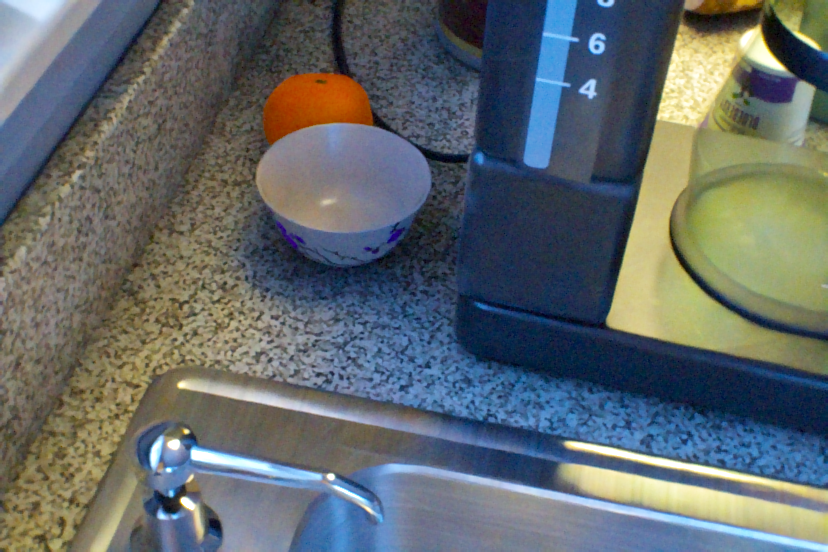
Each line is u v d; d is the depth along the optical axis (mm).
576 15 459
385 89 792
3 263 501
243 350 608
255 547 518
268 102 706
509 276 560
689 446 578
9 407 520
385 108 776
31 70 432
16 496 533
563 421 585
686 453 574
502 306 581
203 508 505
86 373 590
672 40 464
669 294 593
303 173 676
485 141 513
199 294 636
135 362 597
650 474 560
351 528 571
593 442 572
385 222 674
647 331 573
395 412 577
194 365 598
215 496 536
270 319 625
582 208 522
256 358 604
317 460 555
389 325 627
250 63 806
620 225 524
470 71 815
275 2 846
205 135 736
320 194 684
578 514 552
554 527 561
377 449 562
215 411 573
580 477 557
